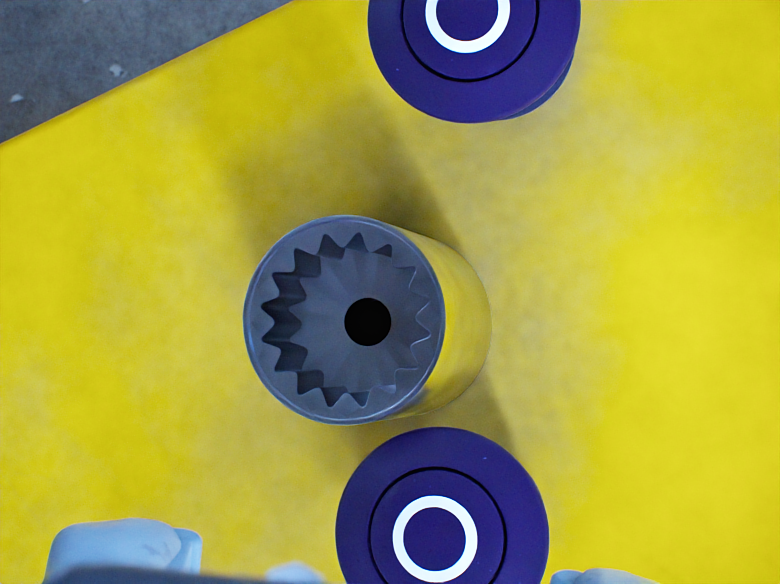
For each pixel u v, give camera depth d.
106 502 0.335
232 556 0.328
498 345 0.317
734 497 0.305
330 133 0.327
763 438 0.304
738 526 0.305
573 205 0.314
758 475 0.304
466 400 0.318
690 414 0.307
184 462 0.331
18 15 1.376
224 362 0.330
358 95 0.326
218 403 0.330
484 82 0.277
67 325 0.339
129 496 0.334
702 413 0.307
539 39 0.275
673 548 0.307
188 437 0.331
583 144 0.314
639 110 0.312
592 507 0.311
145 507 0.333
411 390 0.276
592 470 0.311
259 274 0.283
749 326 0.306
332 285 0.297
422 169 0.322
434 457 0.277
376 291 0.295
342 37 0.327
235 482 0.328
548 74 0.277
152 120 0.336
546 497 0.313
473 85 0.278
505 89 0.277
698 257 0.308
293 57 0.329
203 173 0.333
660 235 0.310
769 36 0.307
